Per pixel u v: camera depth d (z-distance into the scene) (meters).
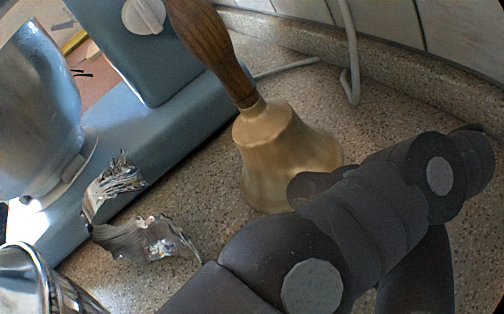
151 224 0.267
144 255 0.263
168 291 0.238
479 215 0.165
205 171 0.311
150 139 0.307
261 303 0.057
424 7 0.186
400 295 0.075
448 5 0.165
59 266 0.321
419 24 0.203
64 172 0.322
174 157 0.319
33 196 0.337
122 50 0.297
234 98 0.212
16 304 0.106
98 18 0.274
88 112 0.445
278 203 0.236
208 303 0.058
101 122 0.395
